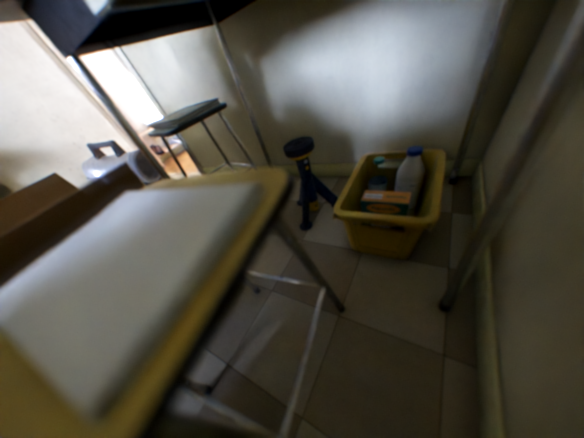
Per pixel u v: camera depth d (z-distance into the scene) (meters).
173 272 0.137
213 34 0.777
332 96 0.759
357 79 0.685
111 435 0.086
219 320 0.123
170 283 0.130
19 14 0.386
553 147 0.326
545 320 0.262
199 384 0.458
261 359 0.518
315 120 0.859
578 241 0.240
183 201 0.209
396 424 0.371
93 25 0.331
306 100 0.813
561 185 0.289
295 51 0.702
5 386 0.122
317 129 0.887
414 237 0.493
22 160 1.314
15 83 1.223
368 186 0.681
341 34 0.617
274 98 0.865
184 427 0.140
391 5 0.531
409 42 0.567
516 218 0.389
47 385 0.113
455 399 0.372
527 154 0.206
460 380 0.387
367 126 0.786
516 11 0.458
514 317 0.327
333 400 0.421
